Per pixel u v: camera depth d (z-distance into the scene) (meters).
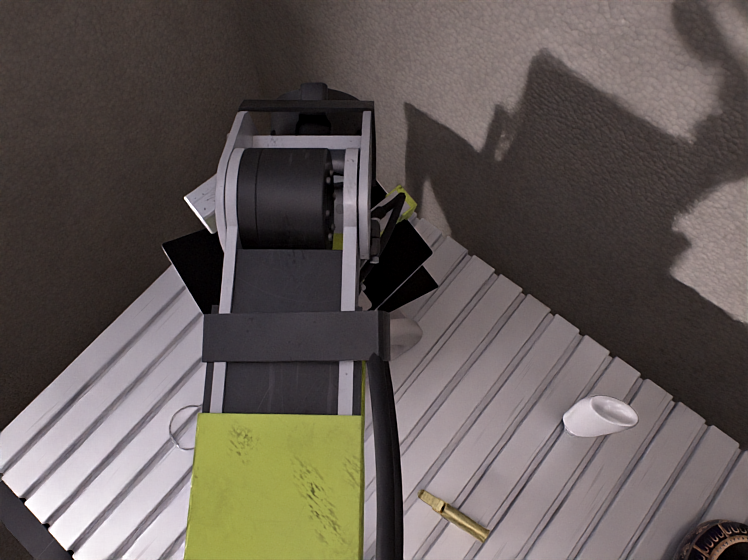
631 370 0.727
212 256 0.613
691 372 1.022
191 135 1.248
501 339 0.746
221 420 0.242
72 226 1.132
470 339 0.748
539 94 0.755
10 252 1.048
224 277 0.261
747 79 0.553
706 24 0.540
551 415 0.710
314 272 0.263
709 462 0.686
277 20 1.062
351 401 0.244
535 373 0.729
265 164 0.269
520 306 0.762
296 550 0.227
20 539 0.679
